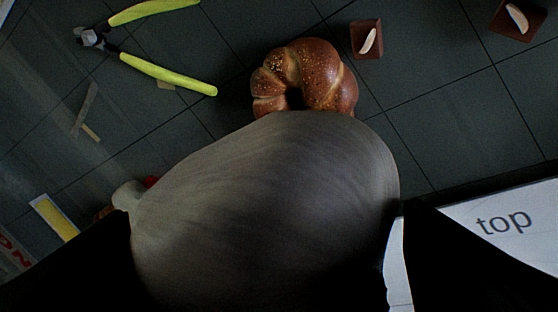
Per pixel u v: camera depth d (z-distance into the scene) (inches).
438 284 2.87
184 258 2.50
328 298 2.77
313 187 2.48
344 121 3.33
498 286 2.21
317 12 15.48
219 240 2.41
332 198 2.51
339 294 2.85
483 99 14.84
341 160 2.60
